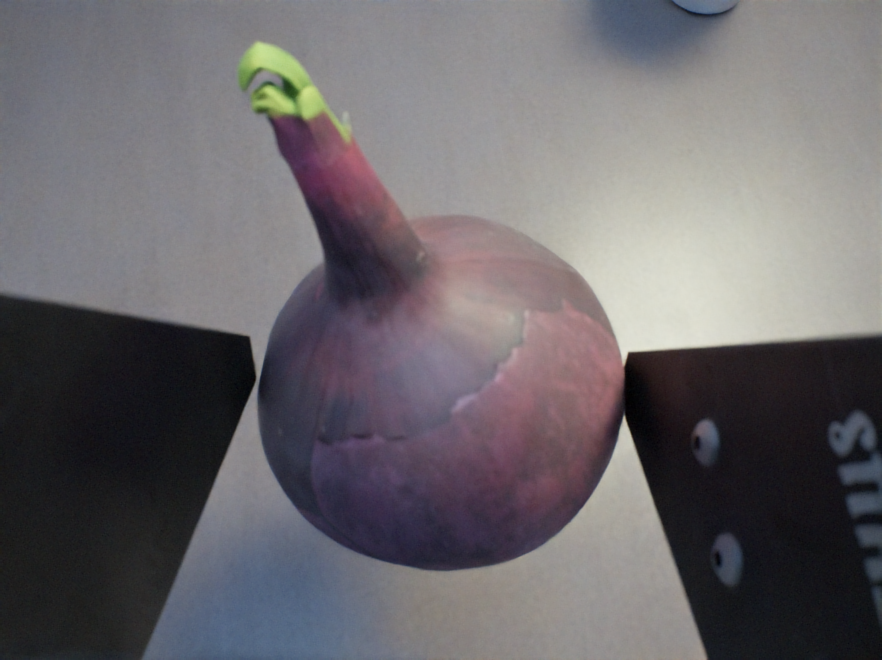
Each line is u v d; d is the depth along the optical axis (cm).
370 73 31.6
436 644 22.5
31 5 33.5
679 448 9.4
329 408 10.1
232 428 11.1
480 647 22.5
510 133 30.2
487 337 9.8
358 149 8.5
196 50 32.3
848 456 5.6
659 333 26.6
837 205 28.7
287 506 24.3
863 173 29.3
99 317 6.5
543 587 23.1
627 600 23.0
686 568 8.9
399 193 29.1
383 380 9.7
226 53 32.2
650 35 32.3
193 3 33.4
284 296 27.4
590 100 30.9
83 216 28.9
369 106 30.9
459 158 29.8
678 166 29.5
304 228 28.5
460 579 23.3
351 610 22.9
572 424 10.1
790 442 6.5
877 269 27.5
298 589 23.2
